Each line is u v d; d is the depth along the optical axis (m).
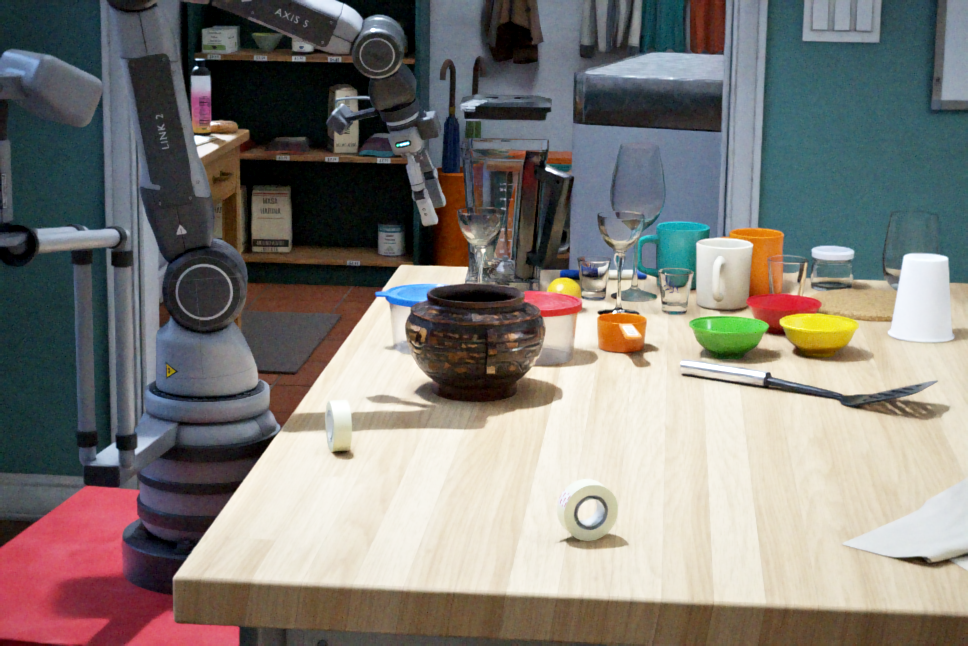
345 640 1.838
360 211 7.616
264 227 7.476
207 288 2.259
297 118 7.564
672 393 2.446
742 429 2.289
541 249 2.971
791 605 1.733
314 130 7.567
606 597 1.747
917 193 4.329
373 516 1.957
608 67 5.165
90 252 2.077
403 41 2.267
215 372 2.274
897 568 1.829
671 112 4.929
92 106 1.791
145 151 2.239
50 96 1.764
